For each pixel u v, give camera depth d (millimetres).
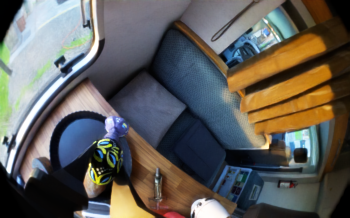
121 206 69
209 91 556
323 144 308
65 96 237
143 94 565
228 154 1548
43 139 162
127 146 274
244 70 345
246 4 241
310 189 362
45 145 162
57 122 207
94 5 122
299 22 164
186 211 304
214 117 669
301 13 107
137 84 571
